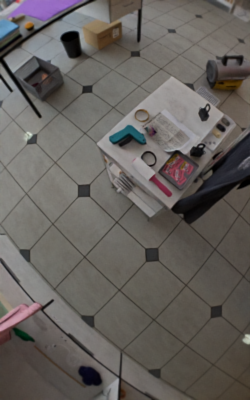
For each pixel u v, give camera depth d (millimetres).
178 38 2057
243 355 1289
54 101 1869
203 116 848
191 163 839
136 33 2087
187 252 1525
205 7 2280
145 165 798
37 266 1531
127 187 893
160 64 1945
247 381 1212
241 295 1423
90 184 1666
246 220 1561
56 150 1745
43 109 1853
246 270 1468
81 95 1871
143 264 1519
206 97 1329
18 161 1737
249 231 1539
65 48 1852
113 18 1440
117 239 1565
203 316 1404
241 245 1517
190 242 1542
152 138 868
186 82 1881
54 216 1617
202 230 1558
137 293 1469
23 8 1137
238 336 1339
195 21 2163
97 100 1849
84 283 1496
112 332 1402
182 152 831
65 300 1469
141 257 1530
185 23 2147
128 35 2079
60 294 1479
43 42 2119
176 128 878
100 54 2004
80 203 1635
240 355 1292
